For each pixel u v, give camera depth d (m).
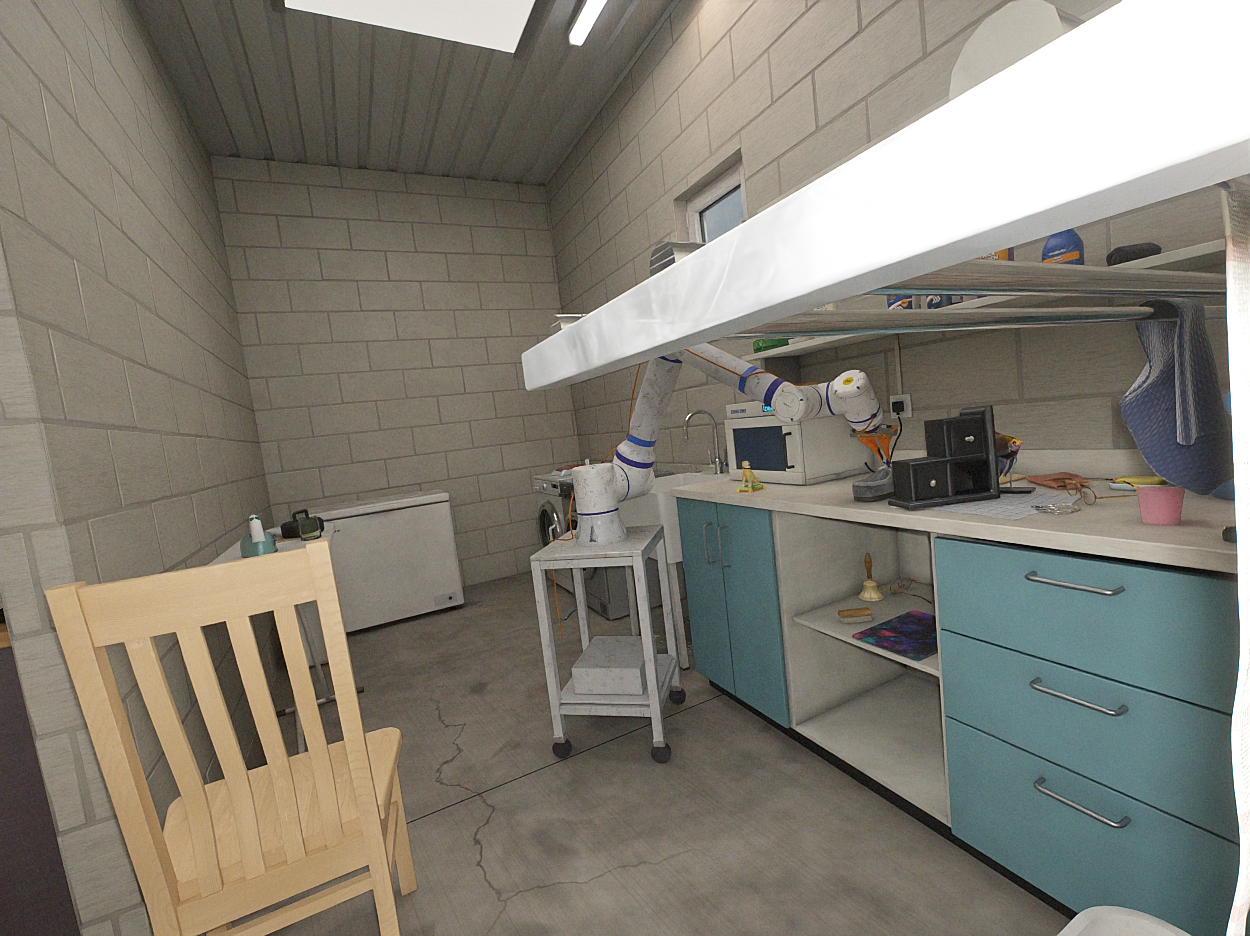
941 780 1.490
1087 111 0.064
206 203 3.227
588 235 4.047
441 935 1.314
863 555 1.955
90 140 1.630
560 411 4.761
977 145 0.075
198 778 0.983
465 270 4.356
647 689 1.965
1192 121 0.057
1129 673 0.957
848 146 1.999
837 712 1.872
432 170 4.144
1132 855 0.991
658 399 1.970
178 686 1.634
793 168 2.242
